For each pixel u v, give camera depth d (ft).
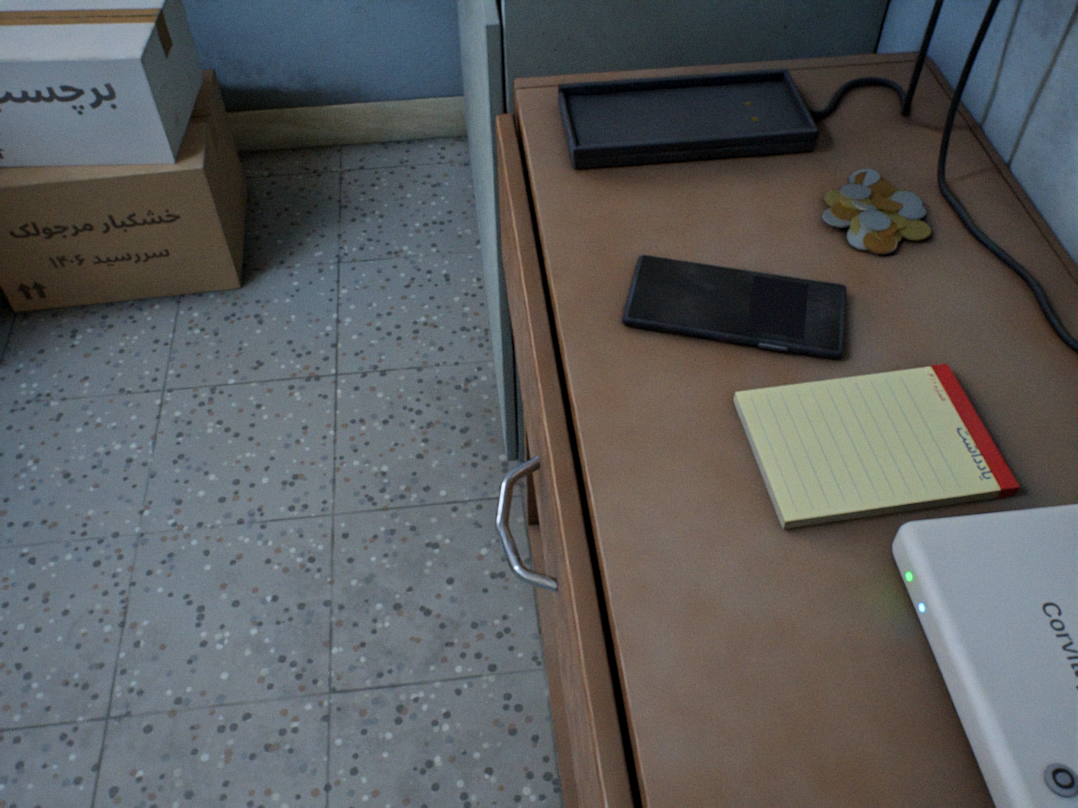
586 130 2.825
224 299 6.241
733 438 2.148
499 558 5.008
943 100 2.985
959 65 2.988
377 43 6.756
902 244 2.560
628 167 2.776
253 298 6.246
